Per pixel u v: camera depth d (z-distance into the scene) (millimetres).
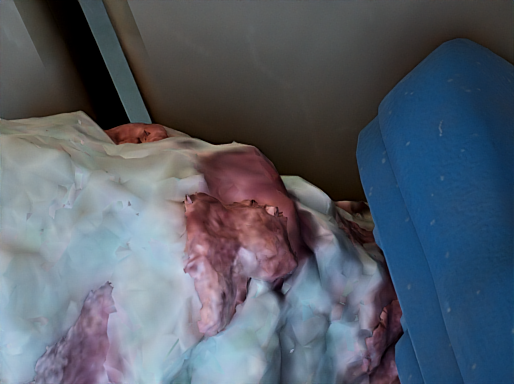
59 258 89
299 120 115
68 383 91
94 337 93
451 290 85
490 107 94
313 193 105
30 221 89
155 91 109
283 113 114
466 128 92
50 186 91
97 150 97
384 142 96
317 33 109
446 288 85
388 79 113
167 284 92
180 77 109
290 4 106
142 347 91
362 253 105
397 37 111
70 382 92
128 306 93
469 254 85
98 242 92
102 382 93
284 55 109
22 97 107
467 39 102
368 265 104
